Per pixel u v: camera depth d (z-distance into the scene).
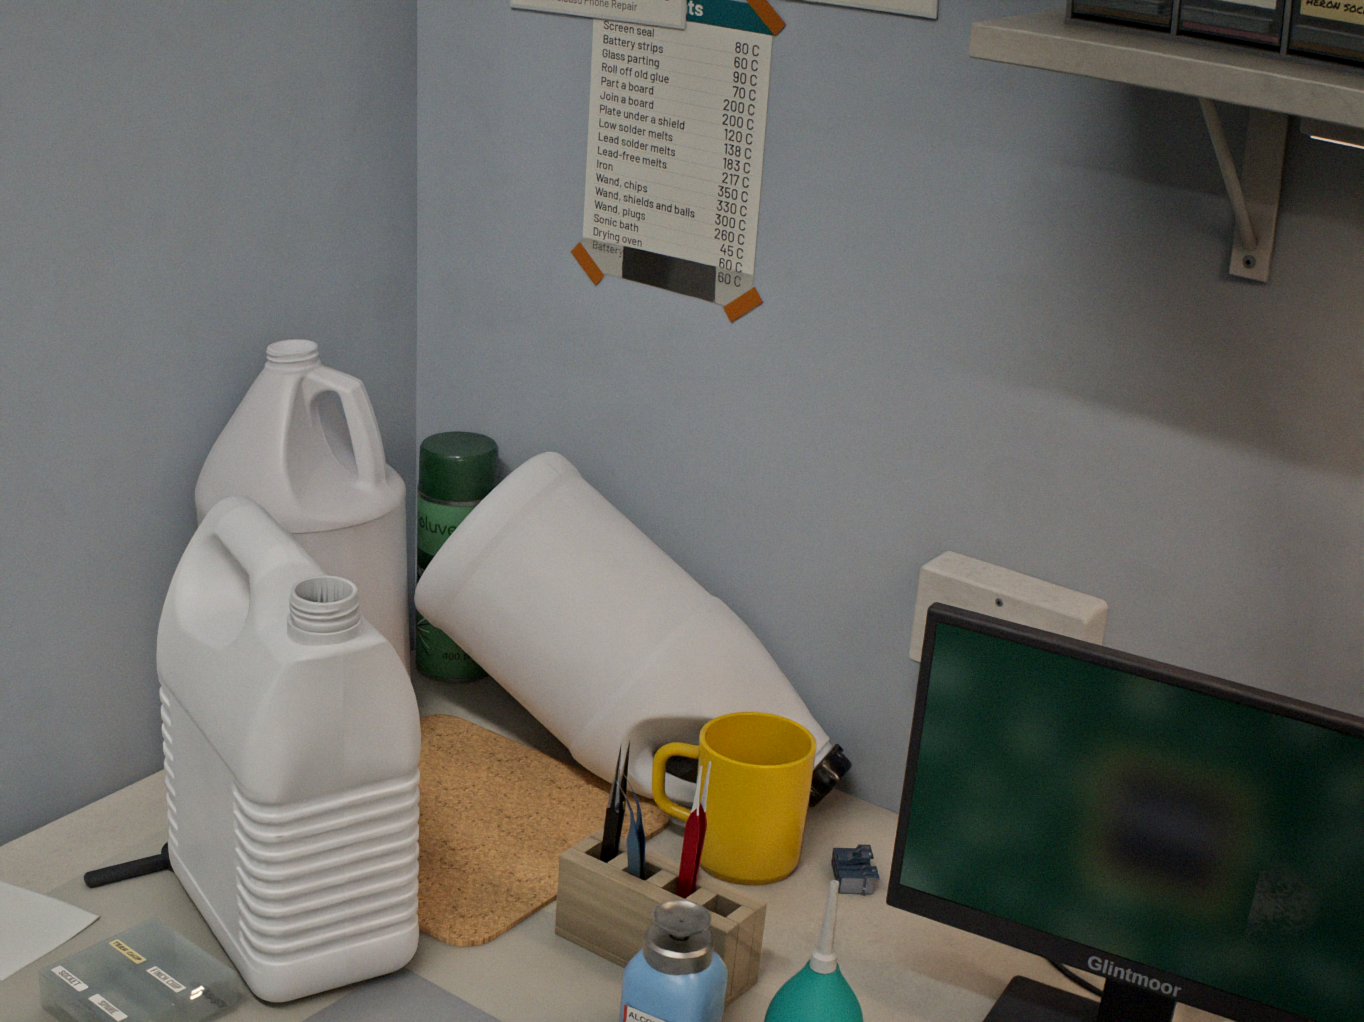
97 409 1.359
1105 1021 1.110
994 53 0.932
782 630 1.403
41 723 1.414
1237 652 1.146
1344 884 0.953
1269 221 1.034
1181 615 1.167
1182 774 0.993
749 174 1.294
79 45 1.249
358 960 1.184
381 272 1.520
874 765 1.381
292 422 1.359
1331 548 1.079
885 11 1.176
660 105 1.327
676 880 1.201
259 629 1.113
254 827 1.124
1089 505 1.191
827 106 1.234
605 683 1.335
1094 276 1.137
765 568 1.397
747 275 1.324
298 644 1.088
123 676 1.458
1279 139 1.013
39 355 1.308
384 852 1.154
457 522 1.511
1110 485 1.176
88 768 1.462
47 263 1.288
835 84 1.224
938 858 1.108
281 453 1.351
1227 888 0.998
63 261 1.297
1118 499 1.175
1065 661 1.014
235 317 1.425
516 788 1.412
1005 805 1.068
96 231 1.309
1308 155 1.013
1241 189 1.040
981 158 1.166
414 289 1.553
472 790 1.412
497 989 1.201
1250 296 1.067
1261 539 1.111
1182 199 1.079
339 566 1.366
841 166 1.242
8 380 1.297
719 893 1.181
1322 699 1.112
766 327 1.328
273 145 1.398
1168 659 1.183
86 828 1.385
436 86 1.469
